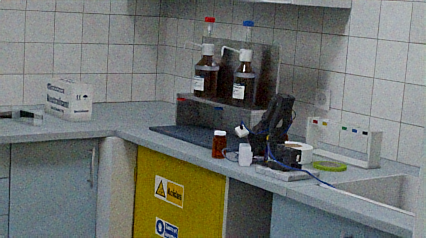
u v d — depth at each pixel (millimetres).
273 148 2599
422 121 2803
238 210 2748
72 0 3740
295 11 3315
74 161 3164
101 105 3830
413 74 2826
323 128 3202
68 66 3778
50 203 3128
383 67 2936
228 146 2906
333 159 2843
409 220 2096
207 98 3170
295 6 3313
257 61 3035
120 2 3903
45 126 3147
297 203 2425
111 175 3154
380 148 2748
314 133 2984
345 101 3098
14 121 3215
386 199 2644
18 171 3020
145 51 4034
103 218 3221
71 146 3144
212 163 2670
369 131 2723
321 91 3187
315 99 3217
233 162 2693
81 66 3821
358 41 3030
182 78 3996
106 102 3941
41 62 3688
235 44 3140
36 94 3699
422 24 2792
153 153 3111
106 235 3207
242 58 2979
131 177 3216
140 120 3454
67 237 3202
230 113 3185
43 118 3336
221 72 3221
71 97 3276
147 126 3310
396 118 2897
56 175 3124
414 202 2656
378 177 2599
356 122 3056
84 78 3842
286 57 3363
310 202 2293
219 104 3049
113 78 3943
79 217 3222
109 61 3913
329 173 2619
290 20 3342
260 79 3026
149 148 3133
